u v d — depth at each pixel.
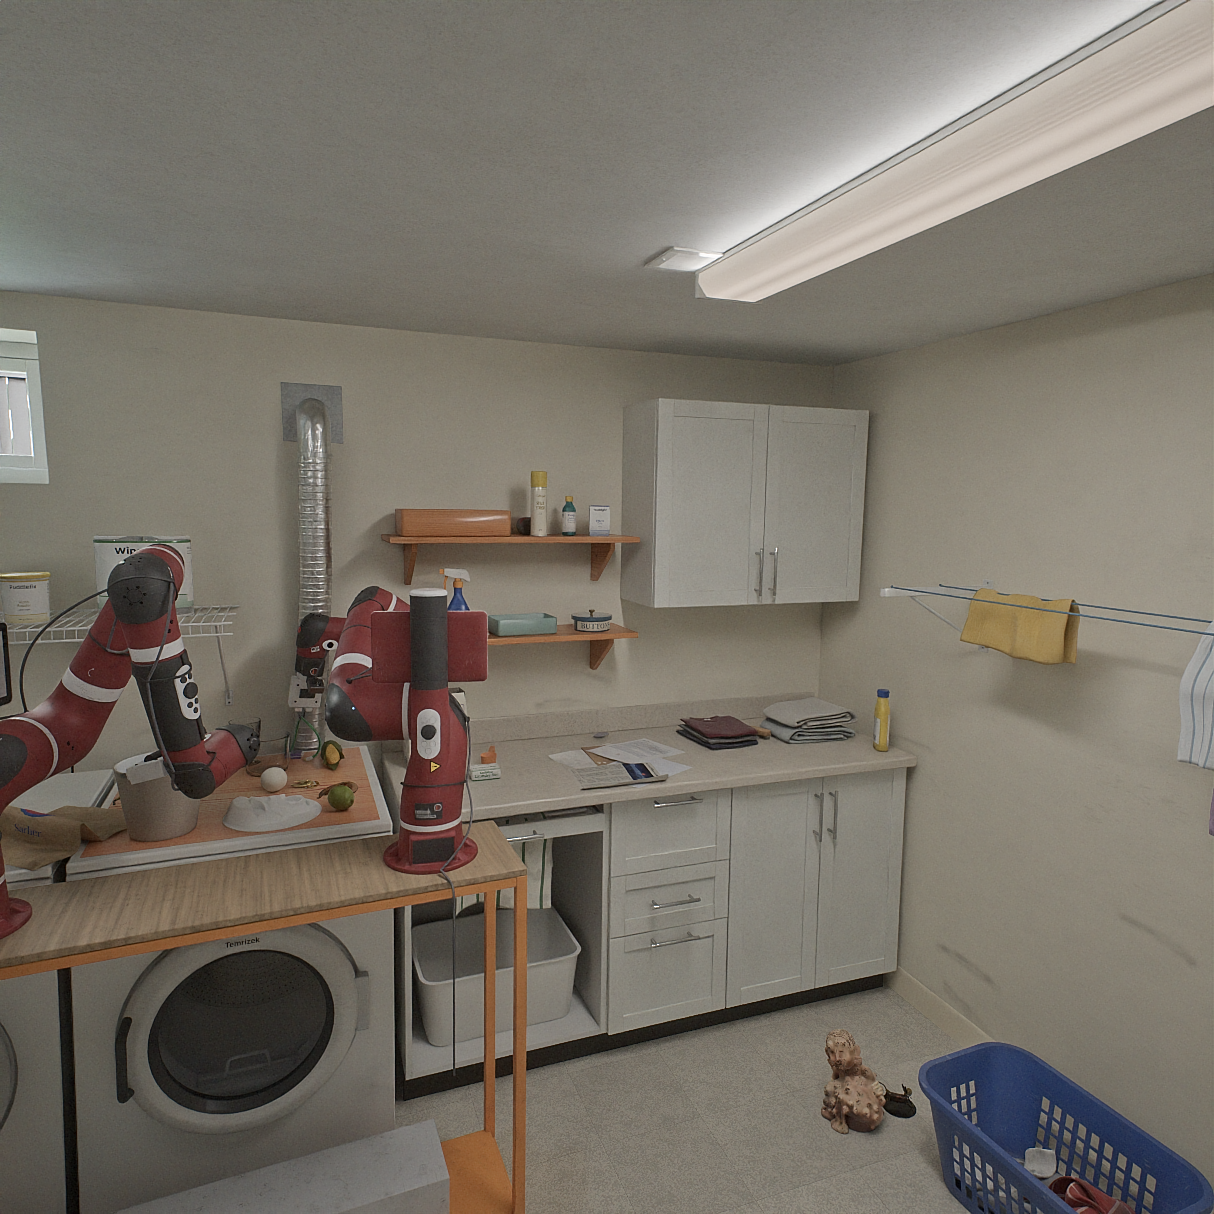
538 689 3.060
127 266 2.065
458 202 1.559
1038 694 2.486
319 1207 1.859
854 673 3.279
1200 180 1.445
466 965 2.925
